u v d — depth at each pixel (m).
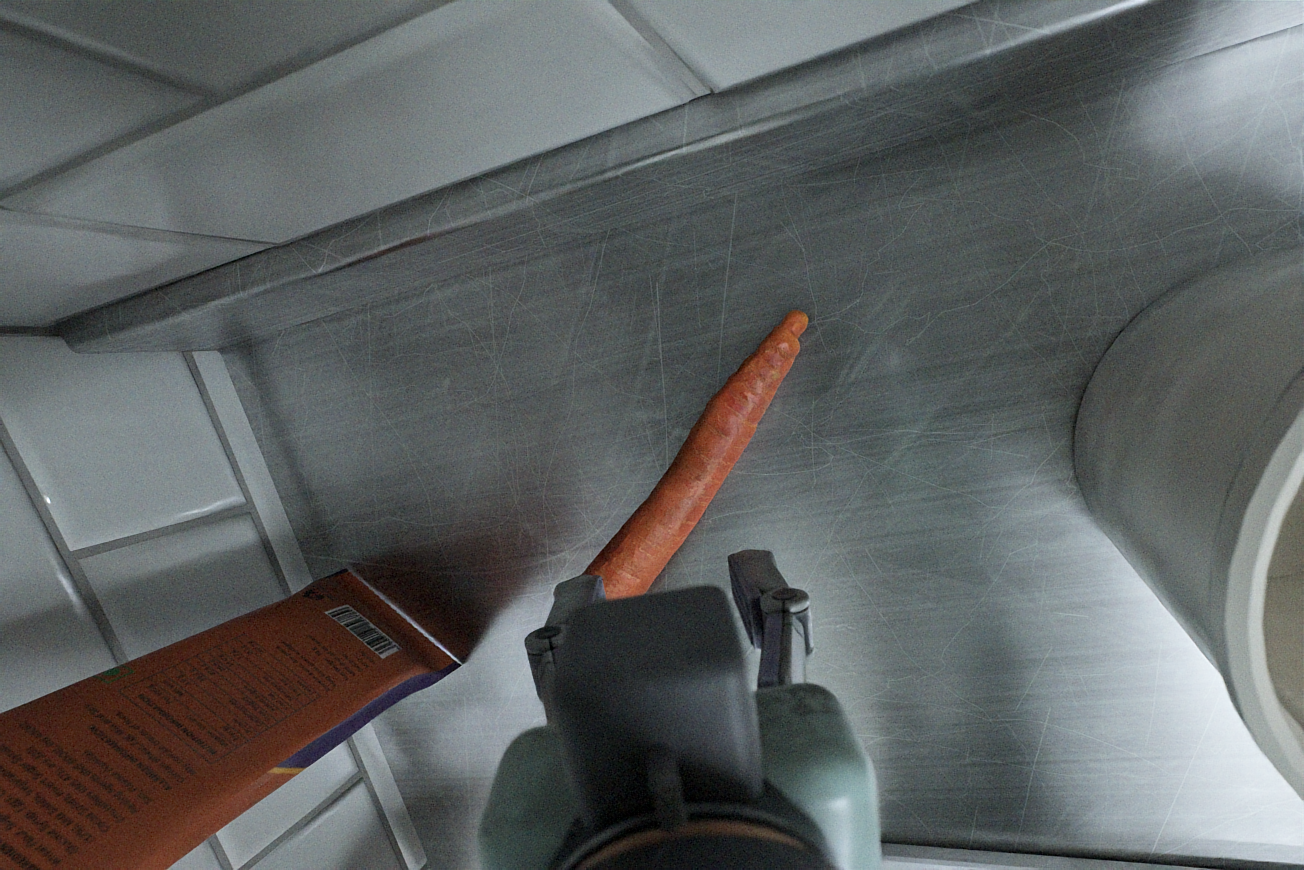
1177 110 0.201
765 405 0.249
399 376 0.297
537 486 0.297
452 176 0.192
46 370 0.254
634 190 0.208
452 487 0.309
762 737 0.096
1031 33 0.157
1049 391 0.235
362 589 0.335
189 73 0.117
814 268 0.241
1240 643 0.108
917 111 0.189
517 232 0.227
